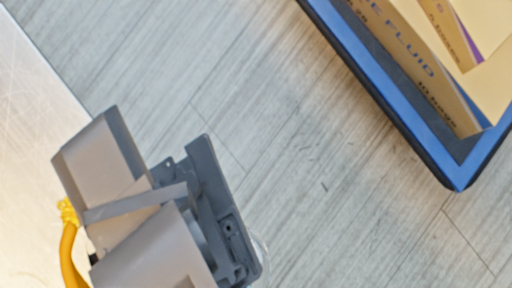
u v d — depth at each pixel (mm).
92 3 1879
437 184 2036
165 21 1912
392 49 1806
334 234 1990
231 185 1944
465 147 1884
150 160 1908
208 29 1931
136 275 629
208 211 805
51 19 1861
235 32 1943
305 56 1975
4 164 1002
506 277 2070
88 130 676
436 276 2037
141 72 1902
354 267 1999
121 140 701
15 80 1004
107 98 1888
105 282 628
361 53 1841
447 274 2042
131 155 705
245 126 1949
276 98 1962
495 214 2064
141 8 1901
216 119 1936
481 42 1536
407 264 2023
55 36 1864
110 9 1887
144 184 683
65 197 1007
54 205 1015
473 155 1890
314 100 1979
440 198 2038
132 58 1898
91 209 671
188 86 1923
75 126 1019
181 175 800
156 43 1908
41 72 1010
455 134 1875
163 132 1913
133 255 633
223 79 1939
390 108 1862
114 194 679
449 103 1774
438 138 1872
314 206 1981
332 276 1989
